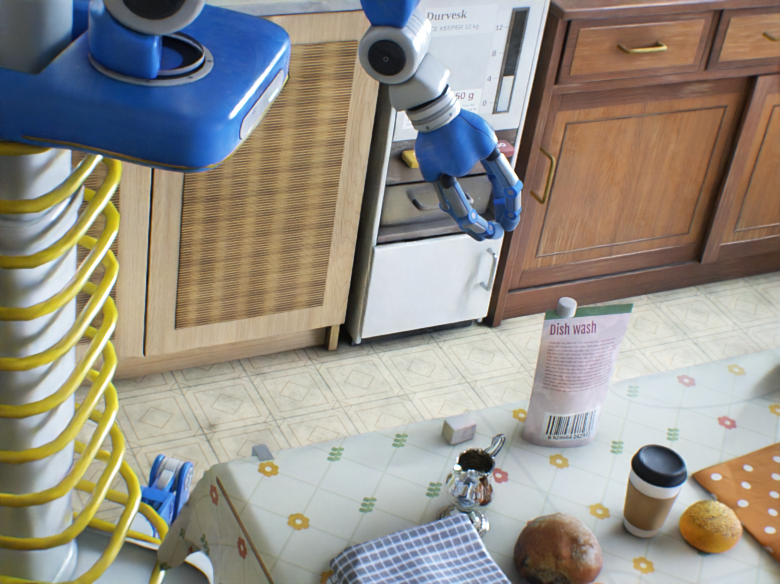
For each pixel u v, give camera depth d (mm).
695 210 3356
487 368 3098
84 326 1723
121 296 2720
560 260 3251
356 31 2613
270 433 2817
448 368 3079
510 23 2745
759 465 1805
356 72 2665
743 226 3436
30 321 1698
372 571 1477
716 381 1962
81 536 2127
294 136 2682
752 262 3548
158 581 1972
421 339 3157
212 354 2966
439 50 2709
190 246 2721
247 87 1534
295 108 2647
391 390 2987
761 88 3185
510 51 2783
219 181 2665
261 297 2873
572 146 3064
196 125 1450
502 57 2786
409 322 3067
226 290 2822
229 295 2833
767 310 3452
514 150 2881
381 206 2869
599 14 2825
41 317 1712
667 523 1701
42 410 1708
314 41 2585
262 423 2840
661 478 1609
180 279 2756
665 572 1629
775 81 3192
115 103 1457
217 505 1664
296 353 3051
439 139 1575
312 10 2535
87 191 1807
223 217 2717
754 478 1783
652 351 3238
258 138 2649
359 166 2796
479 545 1536
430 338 3165
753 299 3486
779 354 2040
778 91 3215
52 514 1926
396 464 1726
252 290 2852
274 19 2522
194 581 2082
